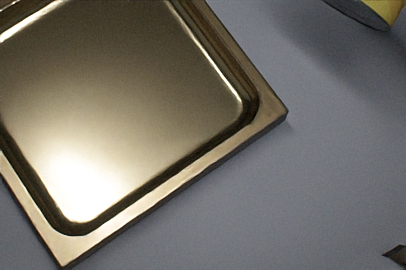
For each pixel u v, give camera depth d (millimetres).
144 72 742
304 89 760
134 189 707
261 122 705
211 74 744
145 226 715
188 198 724
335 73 767
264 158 738
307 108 755
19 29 751
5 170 684
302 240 715
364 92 761
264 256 710
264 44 774
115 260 705
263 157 738
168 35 754
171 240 712
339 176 735
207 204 723
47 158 713
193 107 733
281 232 717
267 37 776
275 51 772
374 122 752
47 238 667
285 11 785
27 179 703
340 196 729
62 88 735
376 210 726
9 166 685
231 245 712
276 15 784
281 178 733
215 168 715
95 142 720
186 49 751
